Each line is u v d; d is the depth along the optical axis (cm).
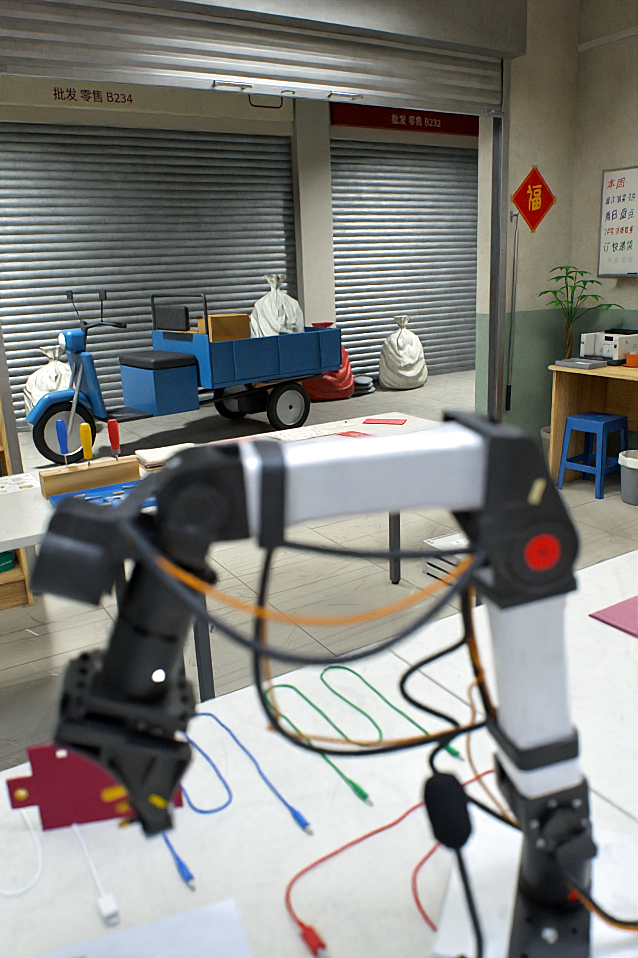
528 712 59.5
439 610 47.1
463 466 52.0
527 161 431.1
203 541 48.5
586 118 437.5
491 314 441.5
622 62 410.2
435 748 66.7
